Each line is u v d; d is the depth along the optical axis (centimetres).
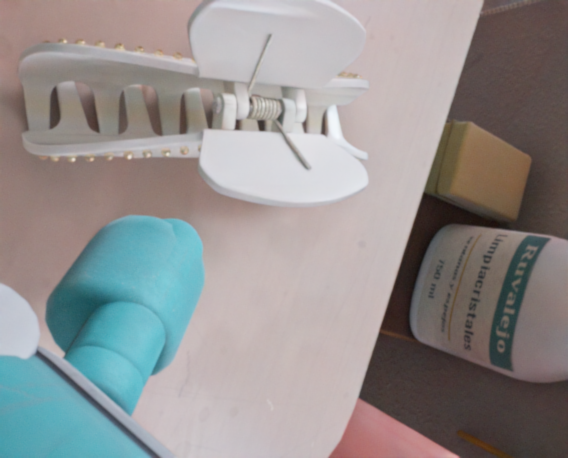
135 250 9.1
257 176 12.7
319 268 20.7
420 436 27.9
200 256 10.2
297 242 20.0
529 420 42.8
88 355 7.5
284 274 19.9
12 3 14.2
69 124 14.8
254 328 19.4
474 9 24.0
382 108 21.6
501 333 37.4
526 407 43.3
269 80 14.0
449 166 42.5
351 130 20.9
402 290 44.4
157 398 17.6
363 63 20.9
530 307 36.2
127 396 7.5
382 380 55.9
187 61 13.3
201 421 18.6
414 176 23.0
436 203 45.6
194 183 17.6
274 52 13.2
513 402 44.3
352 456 35.3
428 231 45.4
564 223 45.8
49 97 14.5
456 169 42.0
